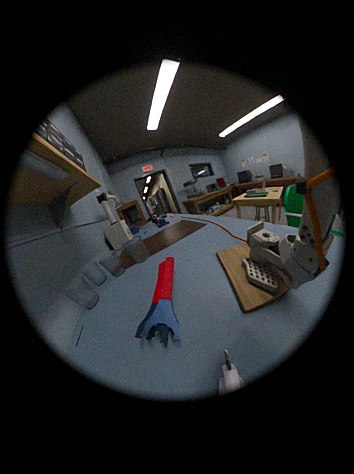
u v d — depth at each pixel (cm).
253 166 196.0
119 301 17.8
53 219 17.0
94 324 10.5
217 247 25.8
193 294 15.2
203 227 43.4
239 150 201.5
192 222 56.5
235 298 10.7
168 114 80.4
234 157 236.9
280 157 101.8
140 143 142.4
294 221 45.6
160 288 16.3
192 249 30.3
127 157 173.8
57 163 7.7
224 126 123.5
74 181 18.0
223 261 18.4
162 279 17.7
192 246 32.0
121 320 12.3
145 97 38.7
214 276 17.2
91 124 42.7
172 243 40.1
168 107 64.7
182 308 13.1
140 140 132.0
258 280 9.3
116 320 12.2
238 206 114.3
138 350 6.4
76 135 30.6
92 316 12.7
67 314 8.8
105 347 5.9
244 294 9.7
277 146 90.2
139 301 17.0
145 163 197.6
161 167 217.2
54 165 7.0
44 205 12.9
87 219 44.3
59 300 9.2
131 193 205.7
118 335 8.8
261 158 154.9
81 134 39.4
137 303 16.5
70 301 12.4
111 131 74.6
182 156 230.2
